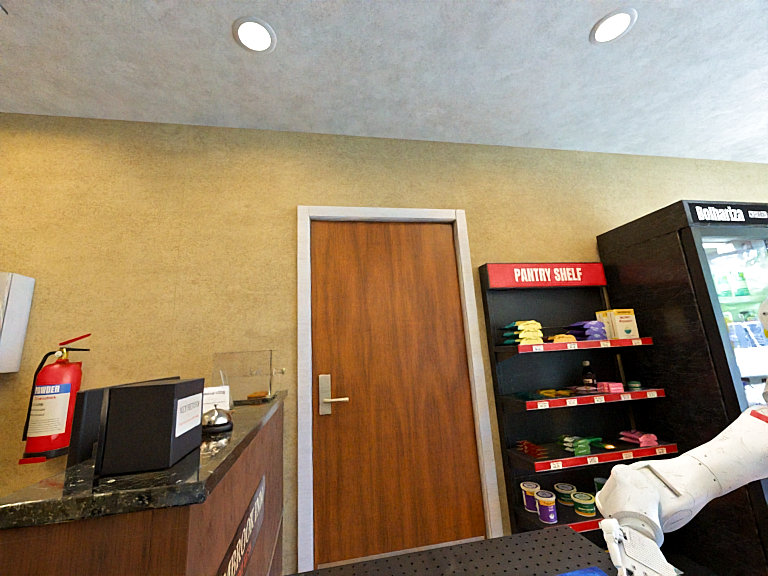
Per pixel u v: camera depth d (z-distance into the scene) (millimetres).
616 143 2350
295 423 1670
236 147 1943
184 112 1826
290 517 1575
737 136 2349
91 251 1678
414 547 1668
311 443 1662
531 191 2255
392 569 692
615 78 1760
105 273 1667
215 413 806
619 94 1878
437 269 2032
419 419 1813
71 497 445
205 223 1812
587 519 1539
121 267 1686
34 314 1572
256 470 952
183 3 1271
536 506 1633
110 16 1303
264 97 1753
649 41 1550
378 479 1708
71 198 1717
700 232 1658
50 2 1241
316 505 1632
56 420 1370
